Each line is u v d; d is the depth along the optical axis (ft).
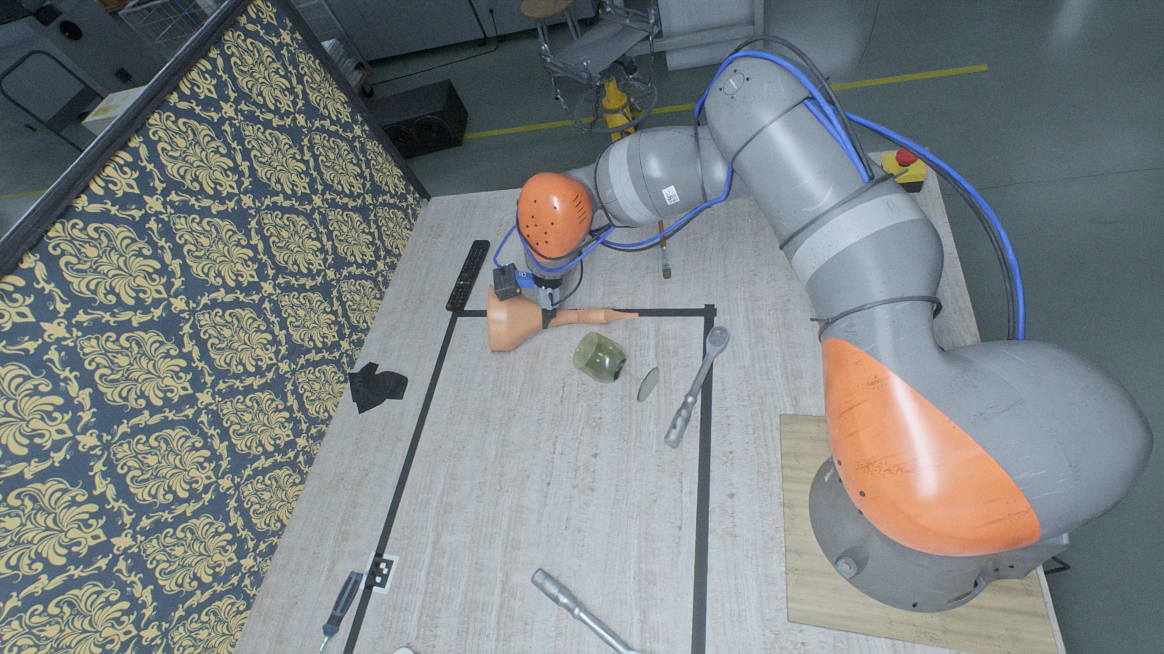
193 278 2.900
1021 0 7.901
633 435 3.115
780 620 2.424
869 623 2.292
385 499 3.358
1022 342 1.456
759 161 1.806
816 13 9.162
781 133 1.742
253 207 3.255
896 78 7.762
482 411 3.510
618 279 3.791
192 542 2.880
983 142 6.713
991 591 2.234
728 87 1.852
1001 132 6.717
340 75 3.892
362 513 3.351
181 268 2.839
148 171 2.688
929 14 8.316
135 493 2.616
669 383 3.232
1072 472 1.239
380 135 4.300
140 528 2.636
